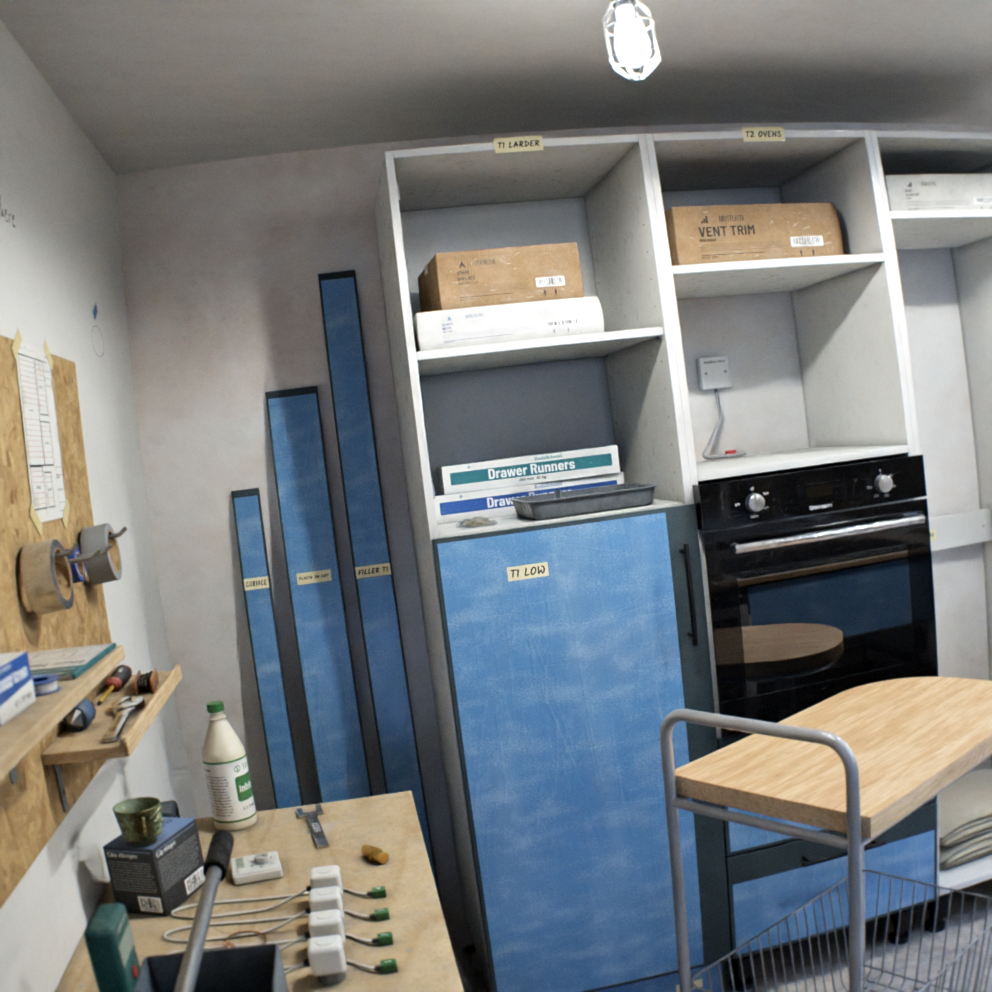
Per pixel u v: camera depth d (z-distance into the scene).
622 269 2.543
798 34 2.167
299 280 2.709
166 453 2.665
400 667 2.638
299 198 2.702
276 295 2.700
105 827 1.734
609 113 2.696
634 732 2.281
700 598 2.297
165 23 1.734
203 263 2.667
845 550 2.327
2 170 1.568
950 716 1.840
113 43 1.774
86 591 1.821
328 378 2.728
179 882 1.571
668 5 1.959
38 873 1.324
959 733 1.736
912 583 2.359
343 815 1.949
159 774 2.290
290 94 2.240
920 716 1.875
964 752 1.636
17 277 1.632
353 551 2.648
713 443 2.901
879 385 2.494
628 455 2.713
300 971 1.314
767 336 2.920
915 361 3.001
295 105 2.321
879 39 2.212
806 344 2.871
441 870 2.809
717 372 2.862
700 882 2.319
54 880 1.387
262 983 1.141
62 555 1.466
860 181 2.423
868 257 2.368
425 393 2.748
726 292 2.761
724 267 2.309
